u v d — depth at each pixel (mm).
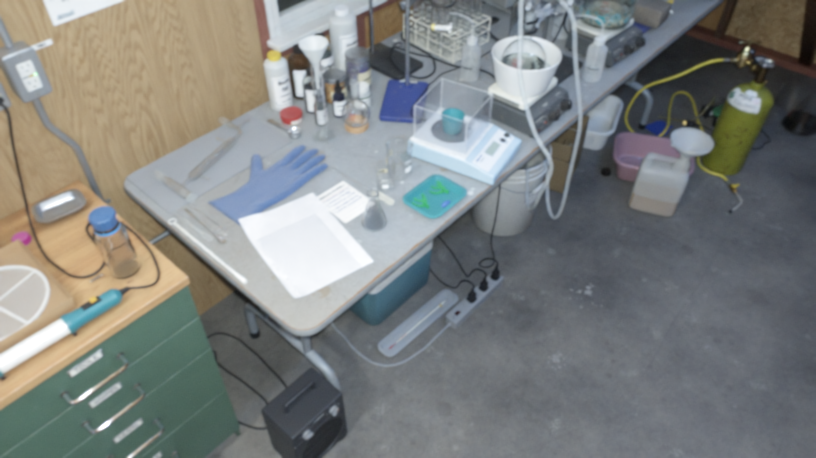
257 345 2195
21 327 1304
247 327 2250
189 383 1610
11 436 1261
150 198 1639
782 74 3455
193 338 1537
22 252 1466
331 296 1403
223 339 2214
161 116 1761
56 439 1357
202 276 2198
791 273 2422
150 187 1666
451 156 1675
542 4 2238
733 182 2807
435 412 2009
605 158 2933
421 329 2217
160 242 1979
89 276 1412
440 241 2552
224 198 1620
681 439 1941
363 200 1630
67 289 1389
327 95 1930
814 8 2768
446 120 1689
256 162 1715
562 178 2705
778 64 3515
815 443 1930
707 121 3141
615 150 2790
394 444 1933
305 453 1795
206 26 1731
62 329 1273
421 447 1925
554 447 1924
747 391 2059
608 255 2494
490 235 2576
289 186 1651
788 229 2594
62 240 1498
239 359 2154
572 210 2681
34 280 1399
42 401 1278
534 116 1781
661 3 2254
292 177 1681
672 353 2165
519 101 1781
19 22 1375
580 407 2020
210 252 1491
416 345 2192
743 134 2678
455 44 2213
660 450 1916
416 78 2033
